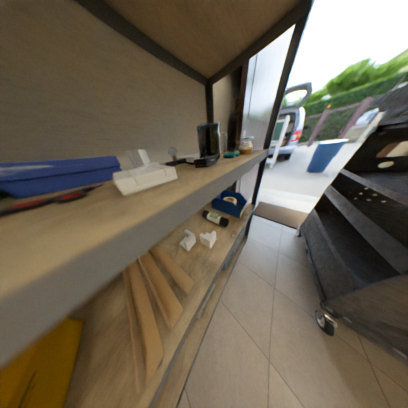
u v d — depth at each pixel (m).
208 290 0.357
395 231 0.500
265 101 0.961
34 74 0.252
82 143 0.313
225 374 0.485
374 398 0.455
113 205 0.128
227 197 0.766
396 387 0.473
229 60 0.490
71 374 0.264
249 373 0.483
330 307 0.539
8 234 0.098
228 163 0.298
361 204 0.673
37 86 0.255
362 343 0.536
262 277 0.758
